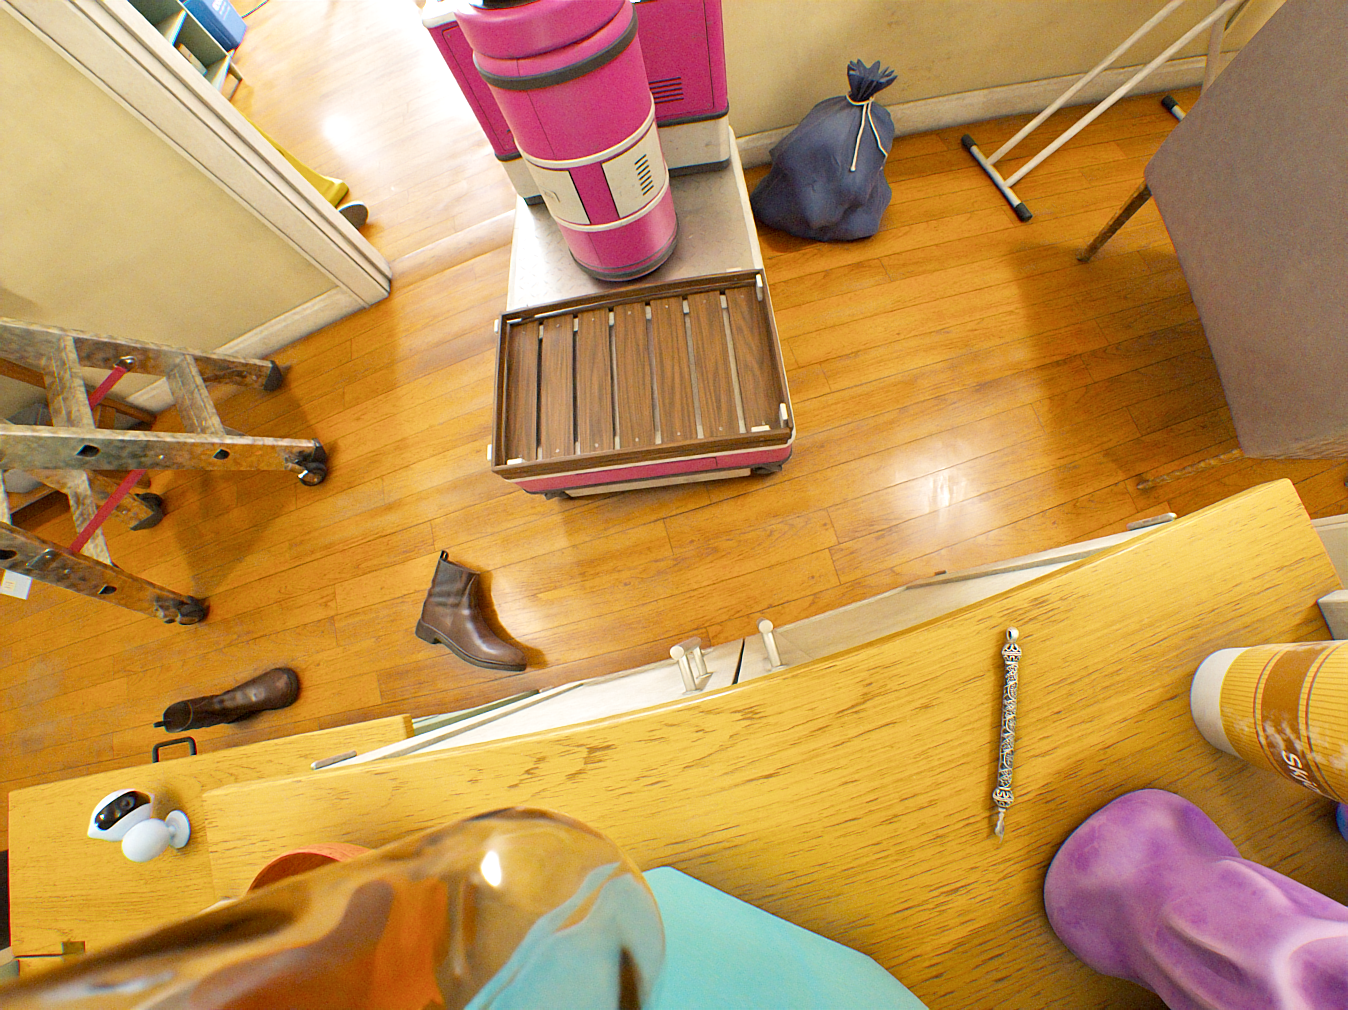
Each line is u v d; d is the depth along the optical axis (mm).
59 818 604
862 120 946
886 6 925
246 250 1049
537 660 1049
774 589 1029
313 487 1236
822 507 1058
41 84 587
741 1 867
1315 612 208
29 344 785
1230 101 623
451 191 1456
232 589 1194
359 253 1240
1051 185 1199
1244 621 214
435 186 1475
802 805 225
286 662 1118
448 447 1205
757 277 861
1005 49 1070
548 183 705
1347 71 454
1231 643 213
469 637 988
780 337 1168
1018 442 1036
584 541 1102
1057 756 214
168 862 566
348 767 265
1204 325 748
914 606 523
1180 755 203
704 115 865
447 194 1454
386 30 1859
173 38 1562
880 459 1068
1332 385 528
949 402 1080
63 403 766
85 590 889
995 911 198
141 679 1164
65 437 693
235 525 1245
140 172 781
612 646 1039
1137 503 964
